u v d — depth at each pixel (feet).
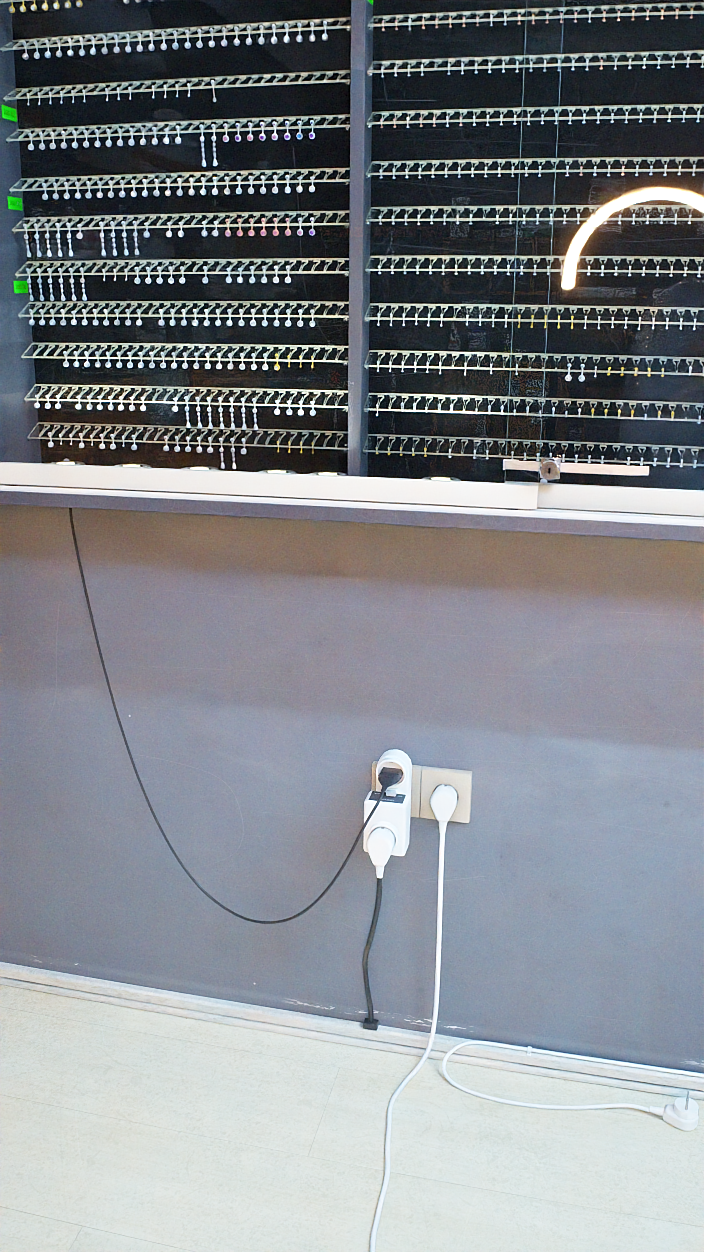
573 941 5.125
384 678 4.950
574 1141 4.894
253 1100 5.148
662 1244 4.324
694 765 4.720
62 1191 4.575
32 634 5.334
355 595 4.862
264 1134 4.929
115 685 5.307
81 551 5.129
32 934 5.922
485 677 4.831
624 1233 4.381
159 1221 4.429
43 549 5.175
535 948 5.186
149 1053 5.471
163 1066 5.376
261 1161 4.767
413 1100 5.158
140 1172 4.691
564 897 5.066
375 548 4.773
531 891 5.098
